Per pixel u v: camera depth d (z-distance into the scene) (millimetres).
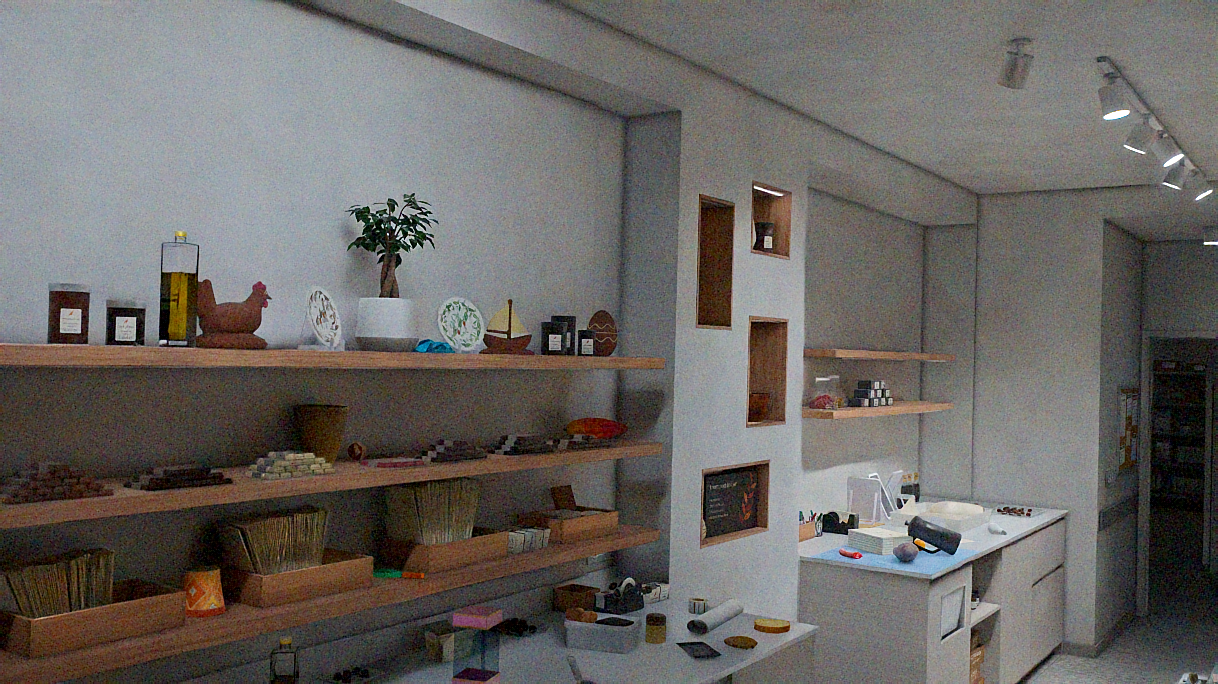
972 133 5394
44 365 2099
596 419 3916
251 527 2631
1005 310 7243
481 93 3591
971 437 7331
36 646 2154
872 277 6774
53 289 2306
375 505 3233
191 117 2709
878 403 6209
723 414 4485
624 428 3960
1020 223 7202
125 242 2570
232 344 2563
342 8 3020
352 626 3167
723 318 4540
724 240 4547
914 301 7410
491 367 3171
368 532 3212
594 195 4124
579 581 4061
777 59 4146
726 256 4539
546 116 3876
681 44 3980
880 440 6929
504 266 3700
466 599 3569
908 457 7360
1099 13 3499
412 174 3337
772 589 4883
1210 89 4415
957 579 5120
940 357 6824
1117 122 5061
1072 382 6990
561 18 3547
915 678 4804
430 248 3406
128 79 2570
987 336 7307
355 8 3016
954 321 7417
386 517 3147
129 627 2320
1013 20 3595
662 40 3936
